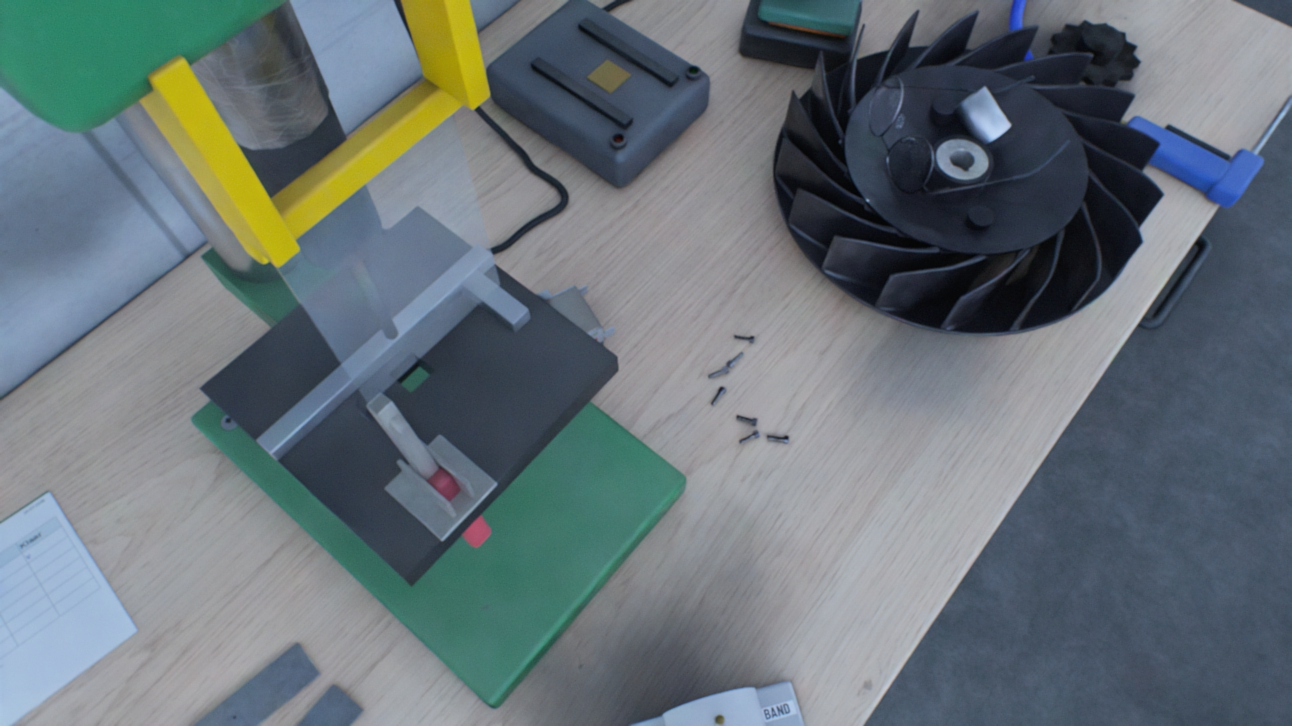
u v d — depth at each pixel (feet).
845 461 2.440
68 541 2.331
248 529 2.350
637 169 2.834
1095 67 3.068
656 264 2.732
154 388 2.536
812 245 2.601
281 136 1.112
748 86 3.064
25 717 2.144
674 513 2.372
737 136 2.963
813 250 2.586
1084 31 3.063
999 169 2.685
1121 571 5.212
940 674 4.947
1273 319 5.982
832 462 2.439
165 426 2.483
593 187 2.865
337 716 2.131
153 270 2.681
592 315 2.538
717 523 2.360
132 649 2.213
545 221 2.804
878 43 3.156
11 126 2.118
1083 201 2.533
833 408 2.513
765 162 2.913
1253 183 6.496
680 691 2.168
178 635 2.228
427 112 1.111
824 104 2.683
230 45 0.983
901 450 2.456
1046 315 2.487
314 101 1.119
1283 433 5.610
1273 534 5.317
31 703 2.154
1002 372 2.566
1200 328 5.950
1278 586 5.178
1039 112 2.687
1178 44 3.151
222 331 2.620
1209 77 3.081
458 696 2.163
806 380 2.552
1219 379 5.779
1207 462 5.520
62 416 2.496
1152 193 2.491
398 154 1.114
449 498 1.685
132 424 2.486
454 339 1.863
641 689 2.170
